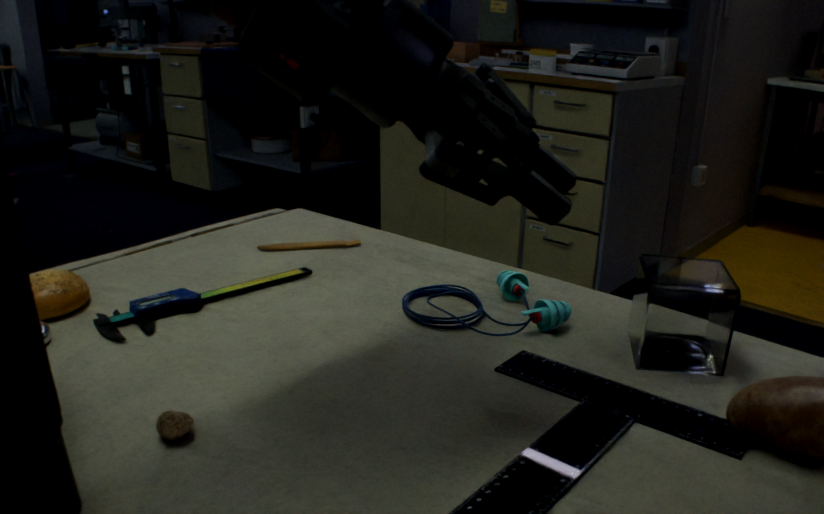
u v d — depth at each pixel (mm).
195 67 3695
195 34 4594
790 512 435
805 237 3973
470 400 547
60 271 668
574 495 446
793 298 3075
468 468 468
